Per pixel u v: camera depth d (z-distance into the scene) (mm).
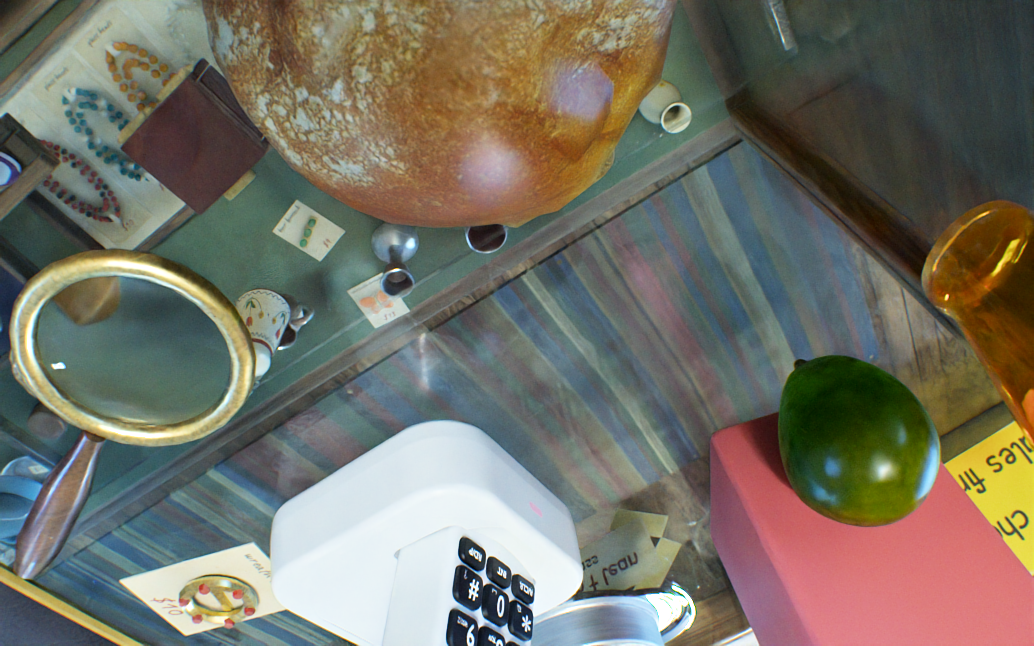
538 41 115
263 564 279
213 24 127
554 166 139
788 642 230
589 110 134
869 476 197
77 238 695
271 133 137
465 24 109
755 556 248
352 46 112
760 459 259
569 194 156
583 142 139
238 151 393
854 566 217
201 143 386
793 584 218
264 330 473
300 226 767
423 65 113
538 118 126
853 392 210
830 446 204
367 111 119
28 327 188
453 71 113
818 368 231
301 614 249
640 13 126
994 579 202
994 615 193
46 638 272
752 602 268
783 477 250
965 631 192
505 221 160
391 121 120
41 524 226
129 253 184
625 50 134
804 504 239
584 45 125
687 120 665
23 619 263
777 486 248
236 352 206
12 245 712
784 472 252
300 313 804
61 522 227
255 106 133
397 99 117
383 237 779
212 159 393
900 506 198
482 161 129
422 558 230
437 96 116
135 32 605
